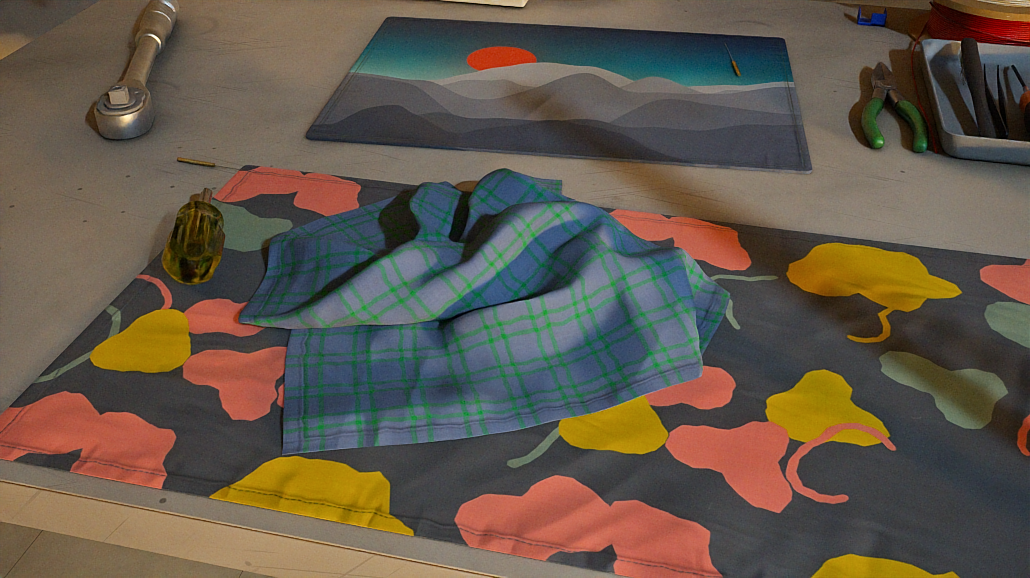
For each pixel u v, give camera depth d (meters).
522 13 0.964
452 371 0.522
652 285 0.548
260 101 0.798
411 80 0.827
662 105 0.789
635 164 0.714
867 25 0.940
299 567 0.446
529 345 0.534
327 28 0.930
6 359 0.533
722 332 0.552
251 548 0.447
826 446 0.480
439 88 0.814
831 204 0.668
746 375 0.522
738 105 0.790
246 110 0.785
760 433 0.487
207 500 0.451
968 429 0.489
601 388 0.510
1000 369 0.527
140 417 0.495
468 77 0.833
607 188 0.685
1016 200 0.674
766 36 0.917
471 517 0.442
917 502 0.450
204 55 0.876
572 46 0.889
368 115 0.773
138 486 0.458
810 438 0.484
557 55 0.872
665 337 0.526
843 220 0.652
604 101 0.795
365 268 0.541
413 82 0.824
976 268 0.605
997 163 0.717
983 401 0.506
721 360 0.532
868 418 0.496
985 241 0.631
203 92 0.812
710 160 0.714
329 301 0.538
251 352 0.537
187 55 0.876
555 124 0.761
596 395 0.507
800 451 0.477
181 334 0.549
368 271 0.540
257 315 0.553
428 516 0.443
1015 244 0.629
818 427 0.490
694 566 0.421
